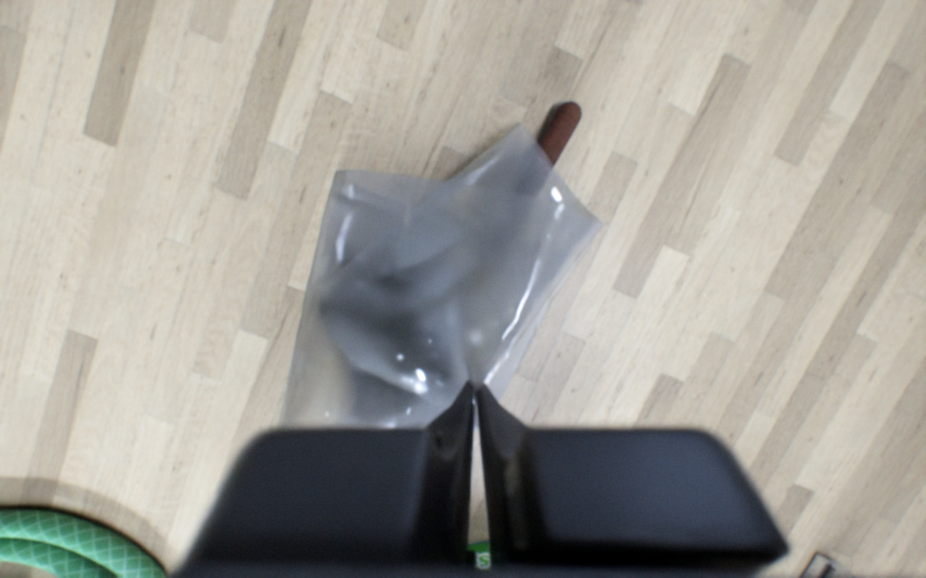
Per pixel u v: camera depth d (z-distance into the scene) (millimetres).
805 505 233
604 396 214
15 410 199
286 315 198
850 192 202
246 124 182
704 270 205
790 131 195
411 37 179
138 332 196
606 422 217
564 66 184
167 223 187
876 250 208
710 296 208
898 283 212
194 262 191
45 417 201
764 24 186
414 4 177
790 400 221
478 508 222
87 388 199
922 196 204
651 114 190
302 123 183
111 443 205
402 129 186
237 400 204
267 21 175
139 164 182
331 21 176
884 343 217
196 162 183
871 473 232
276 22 175
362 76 181
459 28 179
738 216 201
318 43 177
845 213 204
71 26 171
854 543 240
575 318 206
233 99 180
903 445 229
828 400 222
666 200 198
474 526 224
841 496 233
